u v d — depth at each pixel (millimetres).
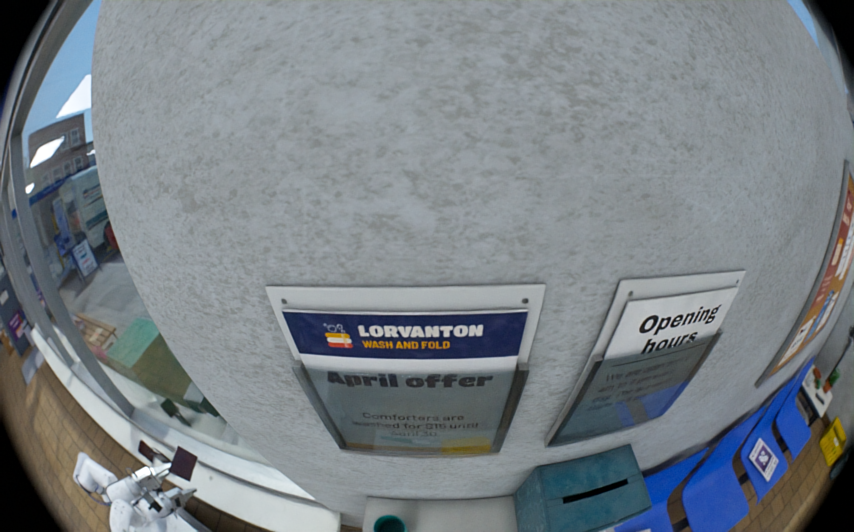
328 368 266
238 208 195
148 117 147
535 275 222
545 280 224
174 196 186
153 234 204
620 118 159
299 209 196
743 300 245
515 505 511
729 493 478
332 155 178
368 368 263
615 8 117
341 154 177
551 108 160
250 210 196
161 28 106
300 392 310
